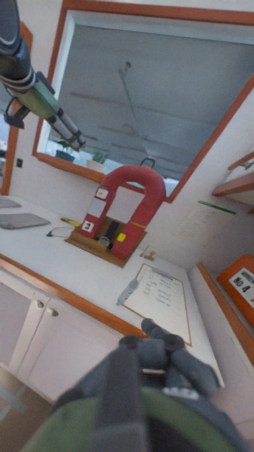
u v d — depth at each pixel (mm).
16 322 454
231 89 765
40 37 663
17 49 151
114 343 323
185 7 490
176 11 500
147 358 85
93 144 2861
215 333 382
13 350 514
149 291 455
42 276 347
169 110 1097
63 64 699
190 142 1459
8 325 471
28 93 203
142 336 287
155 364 83
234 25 473
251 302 403
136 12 532
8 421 498
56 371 459
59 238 605
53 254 478
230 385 279
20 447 461
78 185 825
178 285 557
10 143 843
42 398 572
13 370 560
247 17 455
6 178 939
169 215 715
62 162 652
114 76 957
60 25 619
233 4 461
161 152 2006
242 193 476
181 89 874
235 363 295
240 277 494
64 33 634
